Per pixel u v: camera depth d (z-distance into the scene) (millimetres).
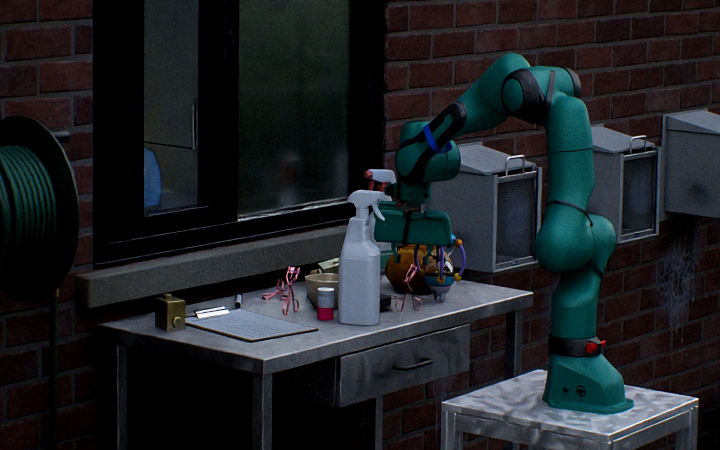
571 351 5115
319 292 5446
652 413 5081
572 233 5052
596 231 5126
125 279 5379
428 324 5502
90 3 5263
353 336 5267
